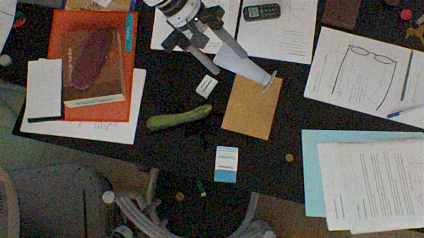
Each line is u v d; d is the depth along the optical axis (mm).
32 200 1502
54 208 1492
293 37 1147
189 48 795
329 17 1154
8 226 1005
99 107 1085
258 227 1076
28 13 1512
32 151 1826
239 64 831
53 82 1089
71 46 1094
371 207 1004
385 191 1016
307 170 1037
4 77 1444
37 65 1105
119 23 1161
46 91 1081
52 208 1492
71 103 1059
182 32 770
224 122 1075
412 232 1701
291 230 1708
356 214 999
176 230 1274
